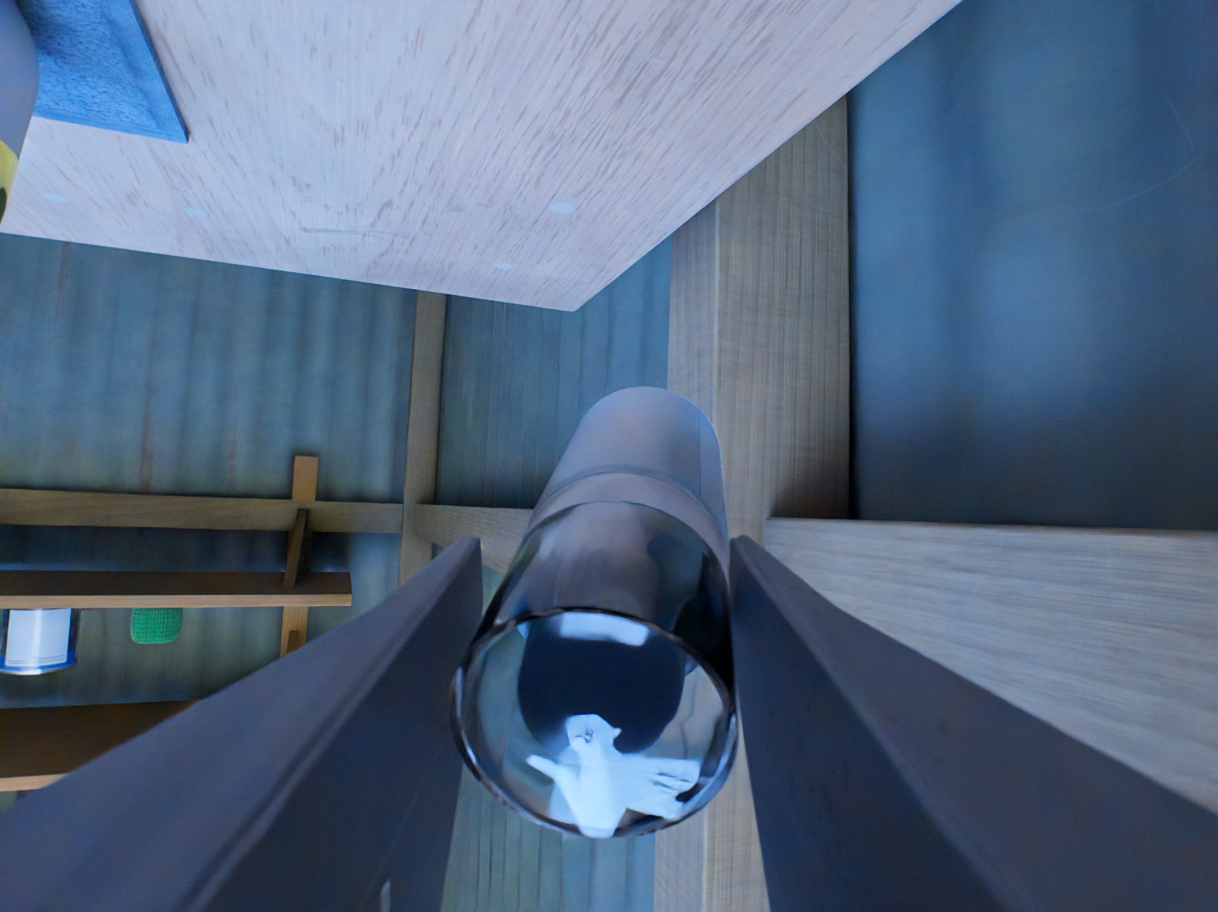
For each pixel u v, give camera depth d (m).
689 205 0.262
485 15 0.162
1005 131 0.239
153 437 1.462
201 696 1.451
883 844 0.052
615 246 0.306
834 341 0.296
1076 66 0.224
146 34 0.168
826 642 0.068
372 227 0.292
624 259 0.321
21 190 0.261
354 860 0.056
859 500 0.297
